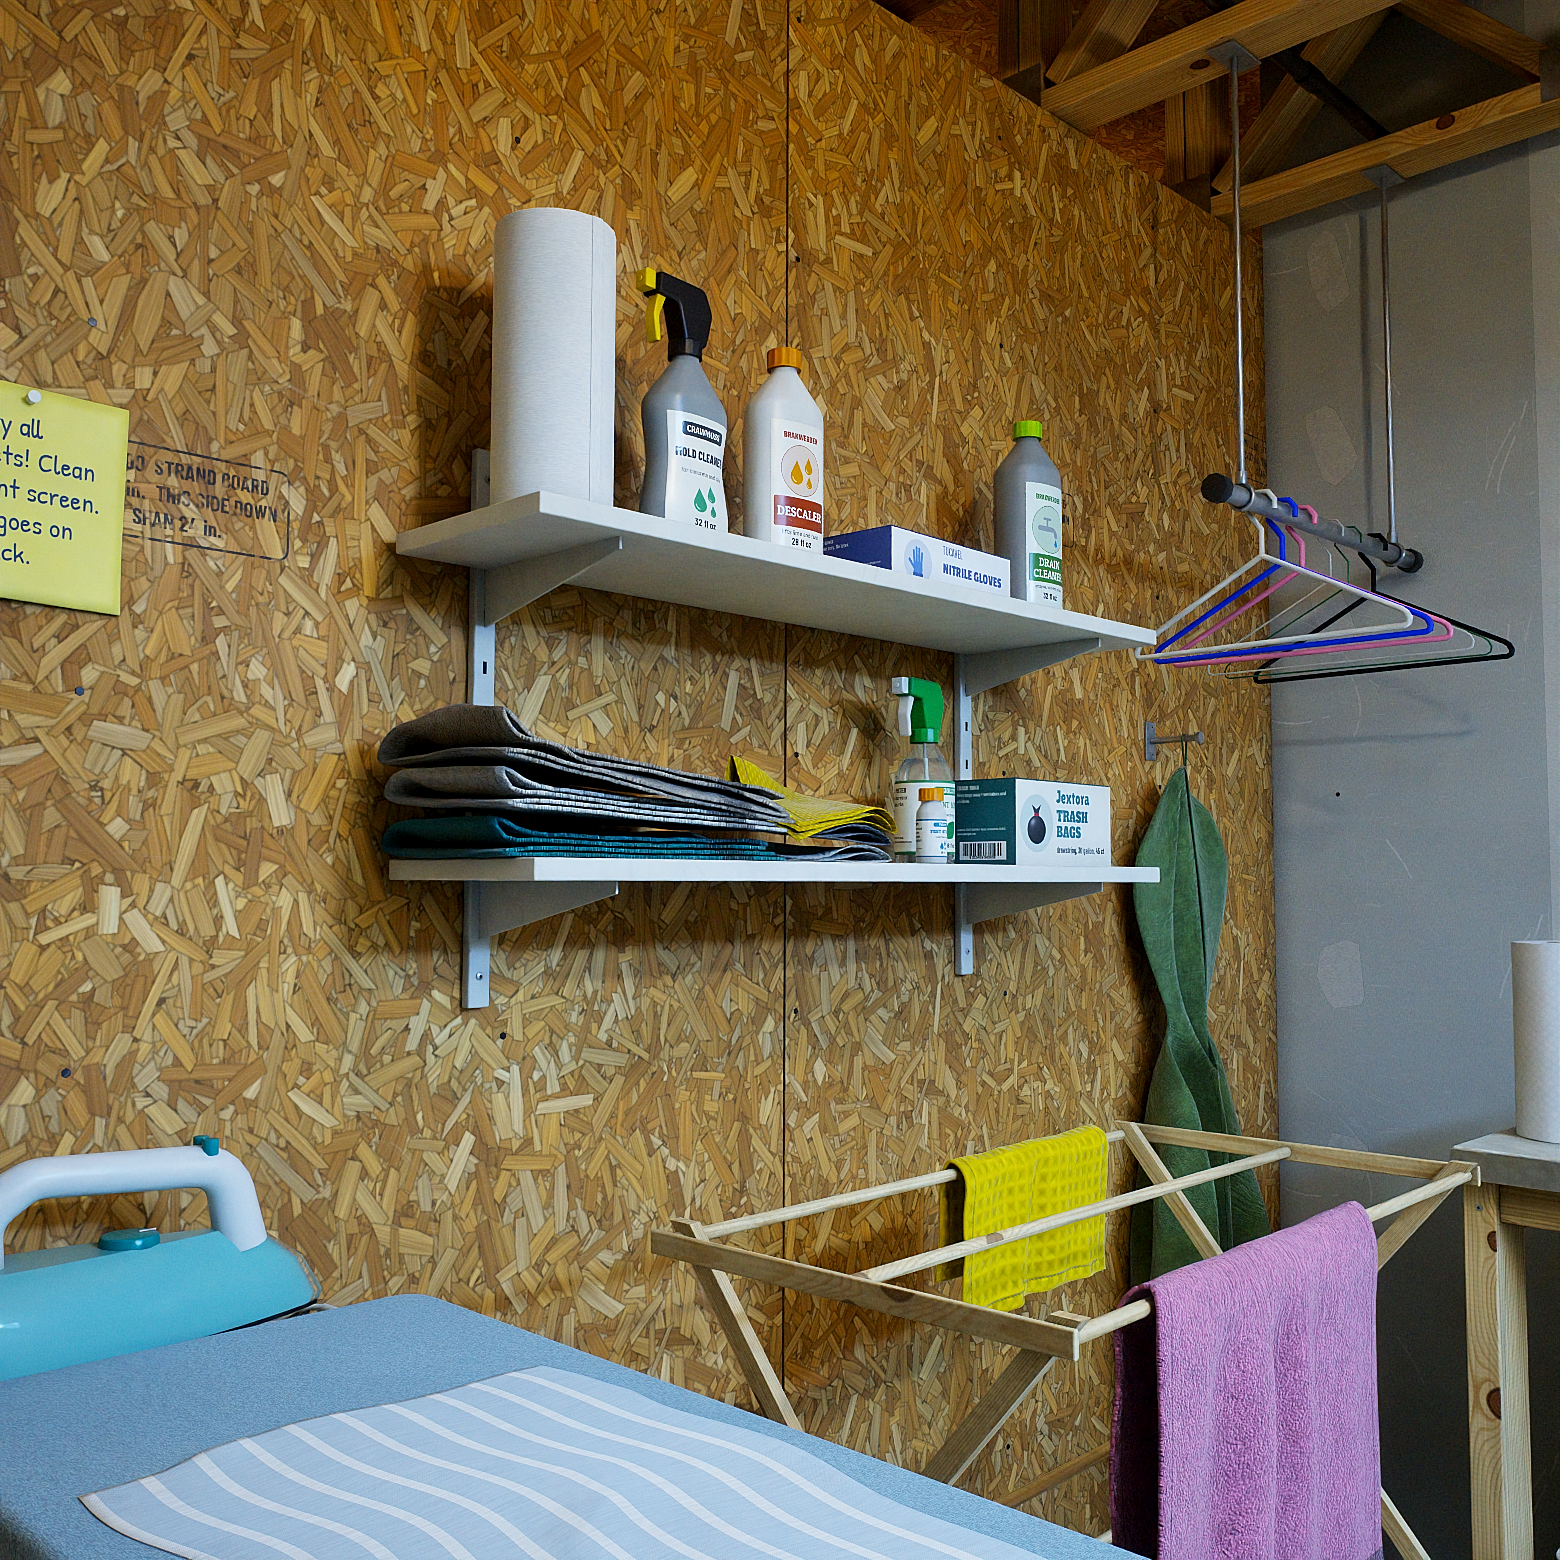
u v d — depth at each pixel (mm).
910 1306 1039
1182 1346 1037
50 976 1159
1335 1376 1217
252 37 1313
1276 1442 1146
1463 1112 2345
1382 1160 1569
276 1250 1157
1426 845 2406
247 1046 1269
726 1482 799
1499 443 2357
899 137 1948
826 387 1825
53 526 1175
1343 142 2565
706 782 1359
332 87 1366
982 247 2066
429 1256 1383
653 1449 845
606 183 1592
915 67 1978
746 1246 1667
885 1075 1846
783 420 1552
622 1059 1555
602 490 1342
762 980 1703
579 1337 1500
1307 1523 1146
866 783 1845
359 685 1359
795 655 1766
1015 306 2116
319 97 1356
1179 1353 1034
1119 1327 1004
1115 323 2303
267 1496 779
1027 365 2130
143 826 1215
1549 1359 2239
